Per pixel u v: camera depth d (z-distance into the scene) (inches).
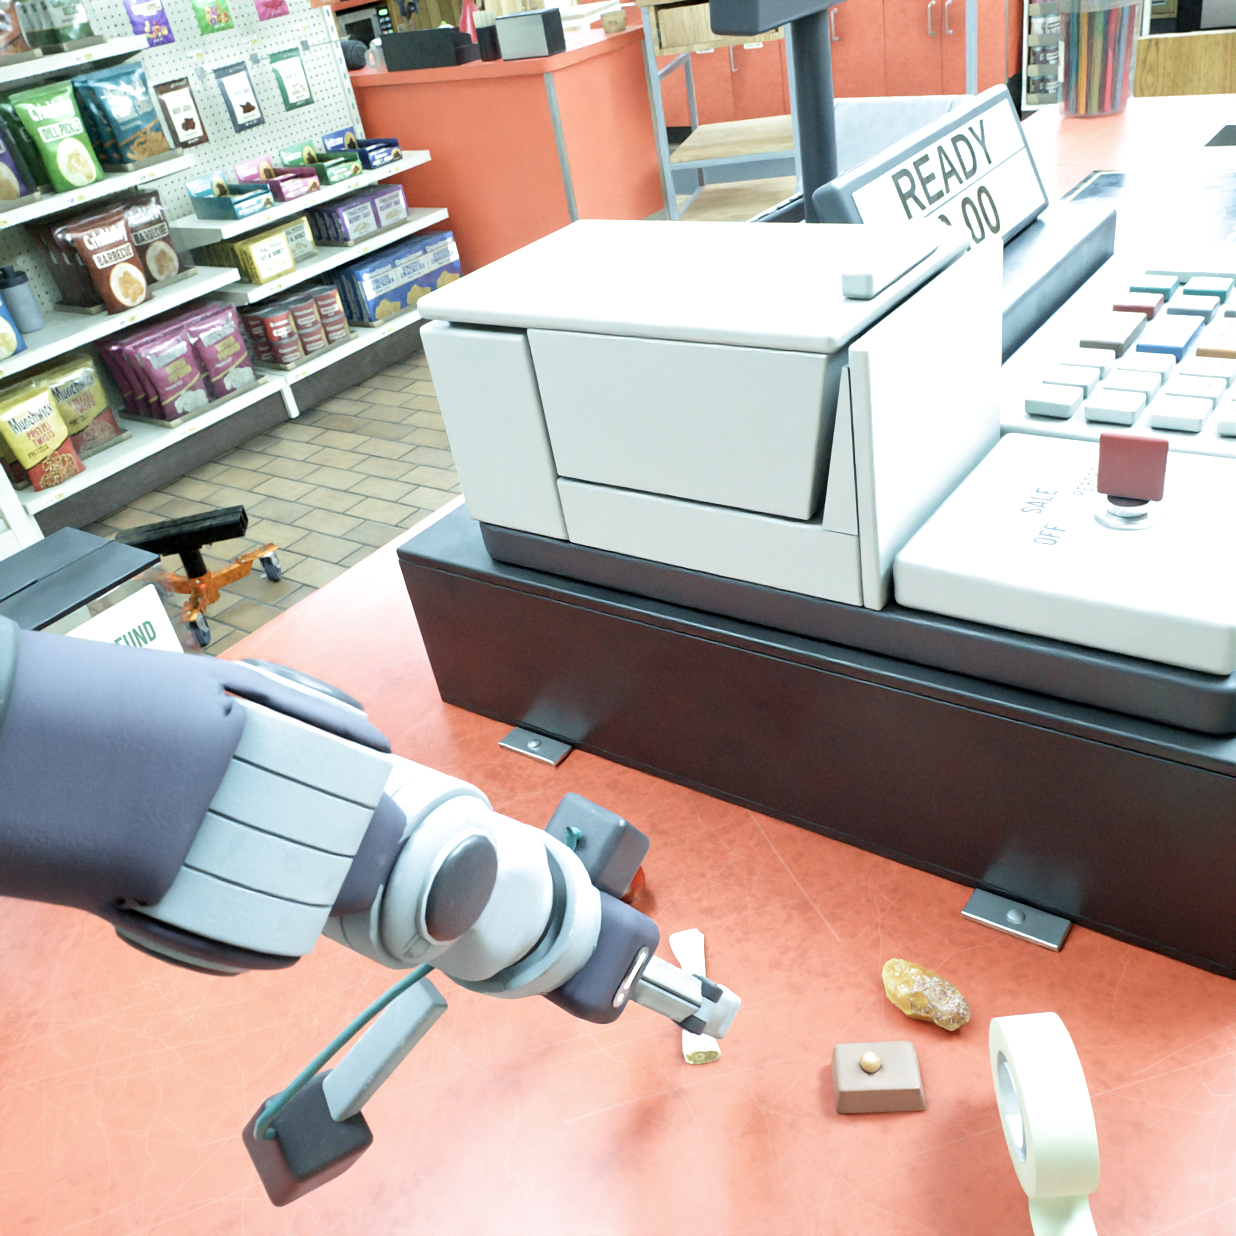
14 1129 18.46
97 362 142.39
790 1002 18.07
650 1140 16.49
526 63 145.19
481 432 21.10
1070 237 25.49
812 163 27.51
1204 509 16.93
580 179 154.07
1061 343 22.91
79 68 133.29
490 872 9.92
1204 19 264.55
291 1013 19.53
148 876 7.43
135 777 7.40
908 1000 17.21
